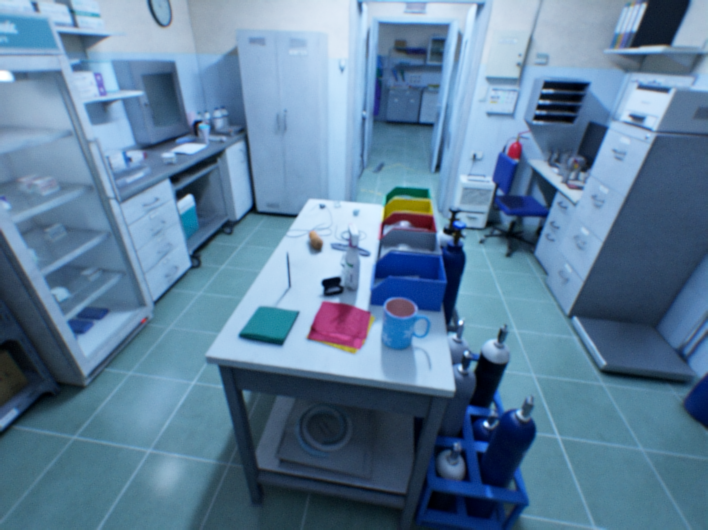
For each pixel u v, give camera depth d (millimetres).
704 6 2349
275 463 1370
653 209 2050
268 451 1410
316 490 1311
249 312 1126
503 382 2022
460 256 1630
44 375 1776
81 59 2189
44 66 1458
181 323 2372
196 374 2004
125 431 1694
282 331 1033
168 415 1775
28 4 1711
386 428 1513
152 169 2412
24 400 1689
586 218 2415
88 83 2077
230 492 1475
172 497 1452
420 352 997
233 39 3429
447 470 1228
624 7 2750
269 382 1010
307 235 1613
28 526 1349
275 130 3424
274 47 3043
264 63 3122
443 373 933
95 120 2448
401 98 9203
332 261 1418
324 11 3198
